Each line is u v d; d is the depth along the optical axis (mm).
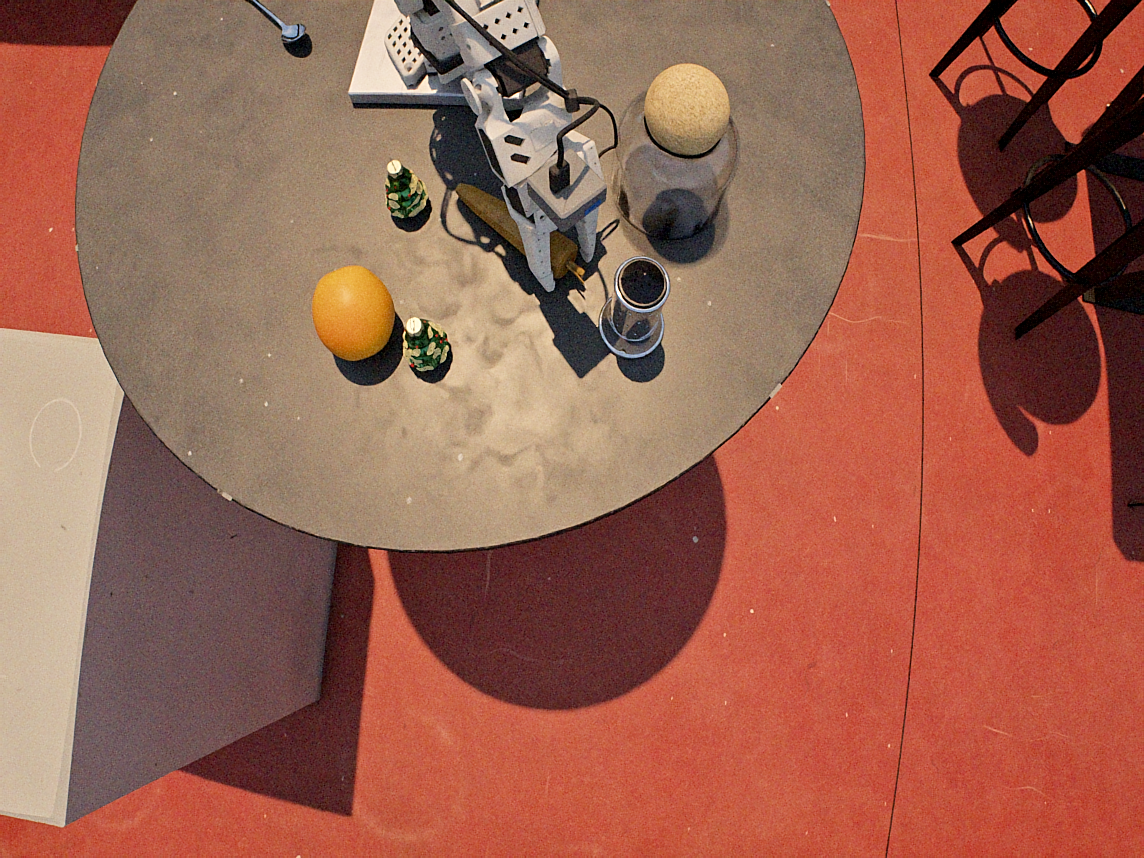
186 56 580
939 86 1732
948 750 1426
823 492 1531
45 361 682
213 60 578
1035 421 1562
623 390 521
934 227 1650
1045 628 1472
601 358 525
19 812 596
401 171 491
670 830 1404
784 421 1559
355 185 551
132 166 559
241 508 1016
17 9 1794
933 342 1595
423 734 1440
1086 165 1199
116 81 577
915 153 1689
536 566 1504
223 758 1422
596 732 1443
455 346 527
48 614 633
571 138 456
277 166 555
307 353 526
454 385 521
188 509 852
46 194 1675
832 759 1428
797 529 1517
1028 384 1578
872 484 1534
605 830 1405
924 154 1689
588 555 1508
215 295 535
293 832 1395
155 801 1399
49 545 646
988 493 1530
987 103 1726
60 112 1724
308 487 508
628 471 511
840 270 539
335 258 540
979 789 1408
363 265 538
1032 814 1394
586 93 566
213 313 532
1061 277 1632
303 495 507
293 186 552
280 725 1438
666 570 1503
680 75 416
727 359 525
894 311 1608
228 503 970
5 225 1659
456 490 508
